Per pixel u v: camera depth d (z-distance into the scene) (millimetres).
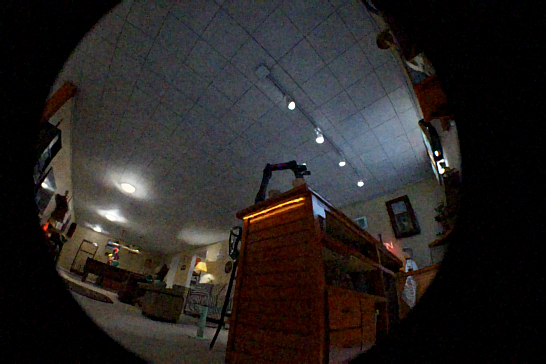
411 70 1169
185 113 2253
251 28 1466
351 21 1307
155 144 2761
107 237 8378
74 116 2449
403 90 1668
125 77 1925
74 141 2920
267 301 1027
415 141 2123
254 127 2304
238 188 3462
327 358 671
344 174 2799
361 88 1742
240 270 1306
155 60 1757
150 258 9340
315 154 2545
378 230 2834
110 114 2372
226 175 3179
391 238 2624
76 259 7035
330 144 2347
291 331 835
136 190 4037
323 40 1466
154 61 1766
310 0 1243
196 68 1797
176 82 1937
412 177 2648
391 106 1831
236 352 968
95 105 2264
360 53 1492
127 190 3899
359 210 3250
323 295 842
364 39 1395
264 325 955
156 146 2795
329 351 687
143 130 2555
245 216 1569
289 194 1247
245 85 1890
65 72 1857
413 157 2332
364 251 1604
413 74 1180
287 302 934
